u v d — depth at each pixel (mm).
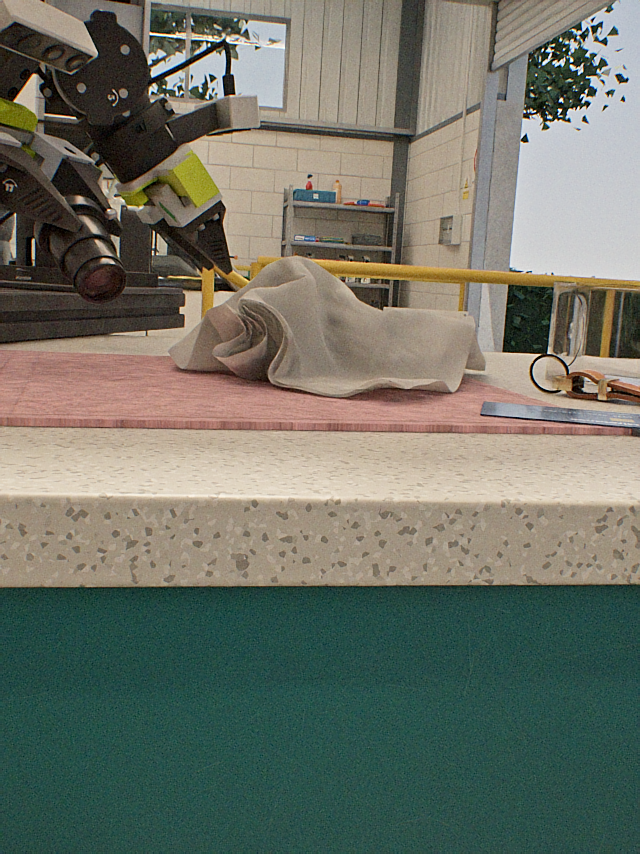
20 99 3584
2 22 513
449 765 328
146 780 308
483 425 437
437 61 8788
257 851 320
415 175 9269
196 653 304
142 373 564
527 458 379
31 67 570
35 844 305
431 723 324
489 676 325
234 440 380
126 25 660
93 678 299
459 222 7749
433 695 322
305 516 290
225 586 302
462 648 321
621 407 570
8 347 714
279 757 316
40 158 593
